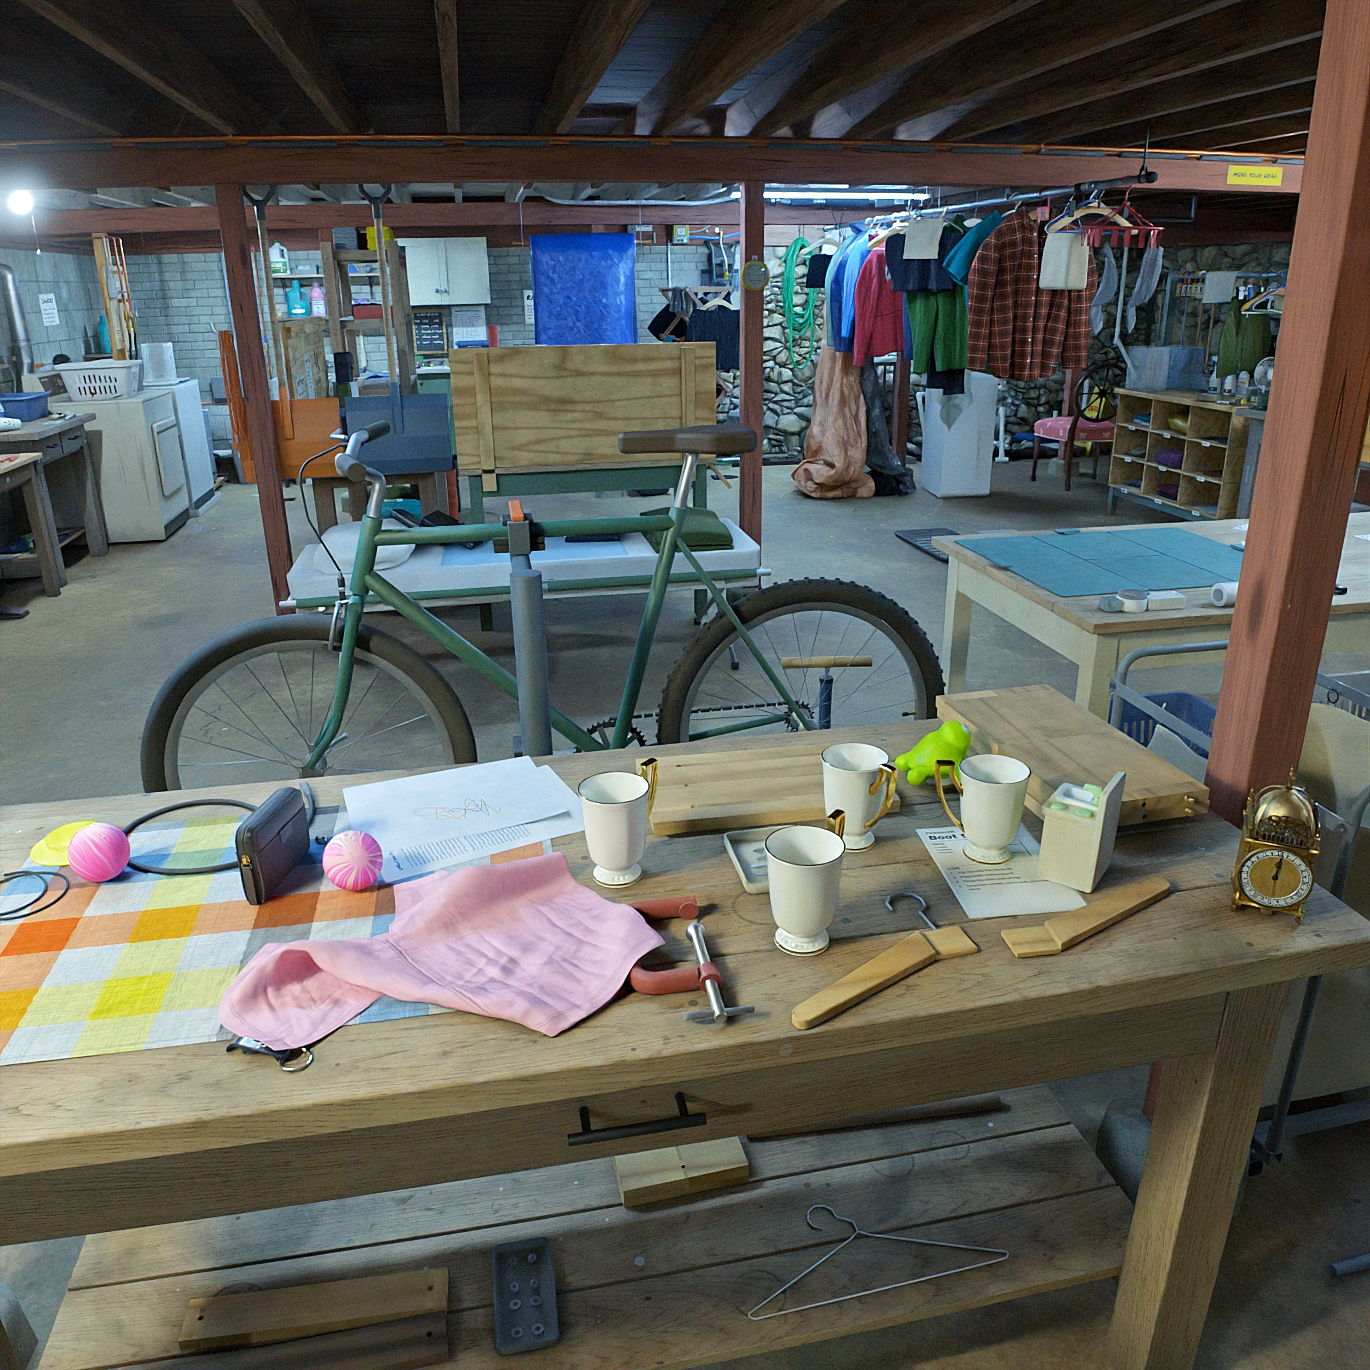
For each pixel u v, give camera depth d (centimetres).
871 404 742.8
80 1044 99.2
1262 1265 165.3
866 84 306.6
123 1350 135.3
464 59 351.4
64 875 128.0
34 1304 160.7
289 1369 131.3
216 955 112.9
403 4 280.7
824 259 775.9
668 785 147.1
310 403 453.4
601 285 703.6
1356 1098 199.5
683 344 456.7
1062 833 122.4
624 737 222.9
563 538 447.3
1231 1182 131.5
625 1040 99.9
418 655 208.4
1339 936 113.4
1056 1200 157.6
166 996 106.2
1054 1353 152.5
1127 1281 144.8
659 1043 99.4
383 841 136.1
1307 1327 154.6
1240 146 478.8
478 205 702.9
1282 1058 179.6
